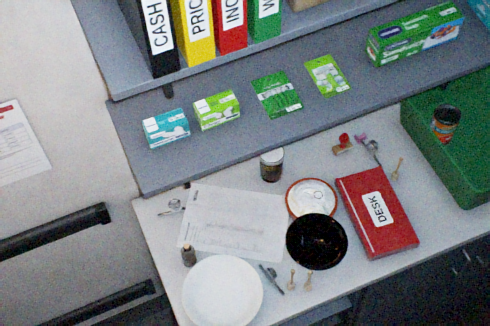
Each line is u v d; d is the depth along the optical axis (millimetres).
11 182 1631
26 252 1925
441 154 1831
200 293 1744
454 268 2036
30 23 1277
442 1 1661
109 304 2382
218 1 1038
